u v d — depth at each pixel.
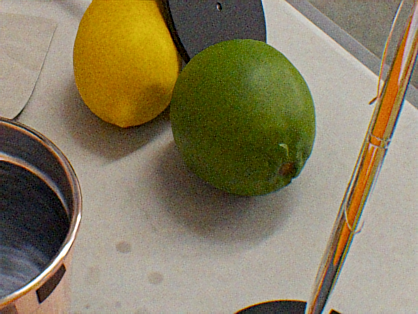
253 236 0.464
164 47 0.498
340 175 0.490
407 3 2.054
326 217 0.471
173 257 0.456
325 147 0.505
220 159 0.449
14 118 0.525
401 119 0.518
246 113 0.444
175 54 0.503
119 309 0.435
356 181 0.375
